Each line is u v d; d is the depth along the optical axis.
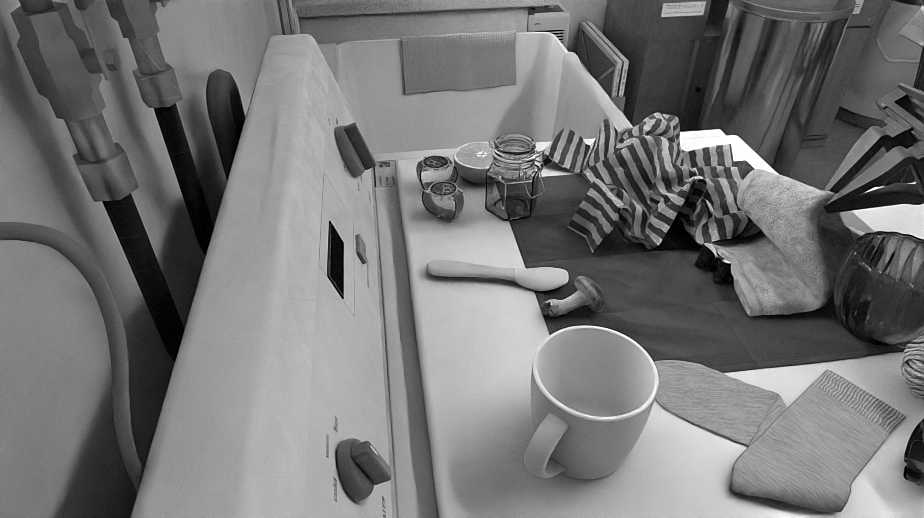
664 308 0.586
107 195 0.391
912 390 0.479
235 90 0.709
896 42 2.711
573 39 2.969
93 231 0.434
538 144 0.890
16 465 0.326
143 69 0.486
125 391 0.261
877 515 0.425
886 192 0.544
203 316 0.365
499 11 1.563
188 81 0.688
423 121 1.514
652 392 0.405
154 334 0.526
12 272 0.337
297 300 0.406
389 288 0.645
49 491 0.353
